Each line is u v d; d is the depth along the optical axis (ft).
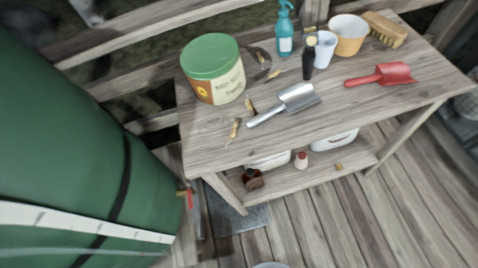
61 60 2.068
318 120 1.826
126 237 1.925
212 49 1.843
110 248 1.866
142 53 7.139
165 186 2.750
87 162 1.517
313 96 1.941
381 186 3.849
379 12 2.381
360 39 1.913
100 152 1.688
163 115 3.481
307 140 1.760
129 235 1.958
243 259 3.667
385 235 3.439
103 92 2.767
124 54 7.328
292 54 2.248
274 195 3.385
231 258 3.706
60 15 10.371
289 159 3.583
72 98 1.565
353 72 2.009
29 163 1.136
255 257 3.653
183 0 2.168
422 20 5.821
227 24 7.087
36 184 1.176
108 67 7.140
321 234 3.653
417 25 5.753
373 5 2.611
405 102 1.761
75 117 1.511
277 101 1.989
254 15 7.102
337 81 1.988
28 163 1.132
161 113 3.509
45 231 1.270
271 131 1.852
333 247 3.511
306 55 1.755
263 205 4.081
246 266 3.618
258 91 2.081
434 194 3.591
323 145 3.407
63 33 9.240
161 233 2.591
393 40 2.080
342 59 2.109
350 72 2.015
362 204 3.764
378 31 2.104
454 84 1.760
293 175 3.489
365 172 3.889
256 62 2.272
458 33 3.309
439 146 3.985
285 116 1.899
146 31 2.083
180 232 3.015
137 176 2.155
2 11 8.284
